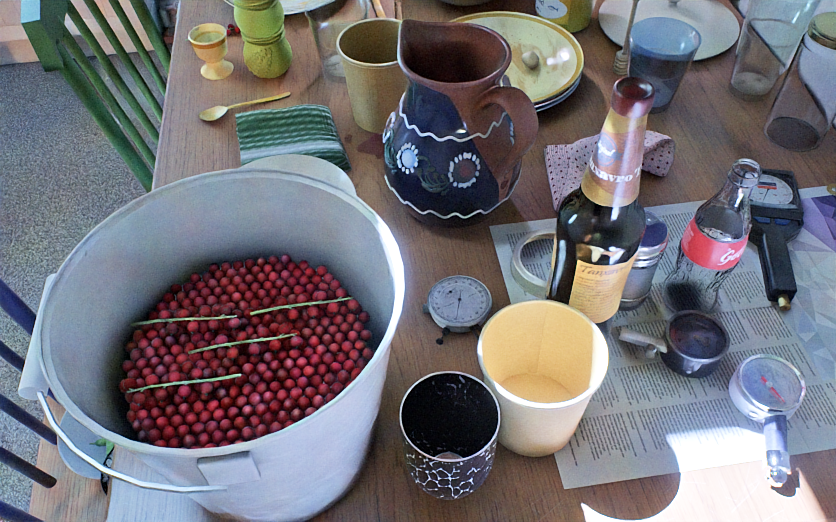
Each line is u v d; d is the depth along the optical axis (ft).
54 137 6.714
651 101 1.489
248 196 1.764
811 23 2.453
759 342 2.160
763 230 2.360
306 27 3.348
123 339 1.723
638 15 3.200
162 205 1.699
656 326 2.205
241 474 1.320
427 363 2.135
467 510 1.844
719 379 2.079
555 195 2.560
